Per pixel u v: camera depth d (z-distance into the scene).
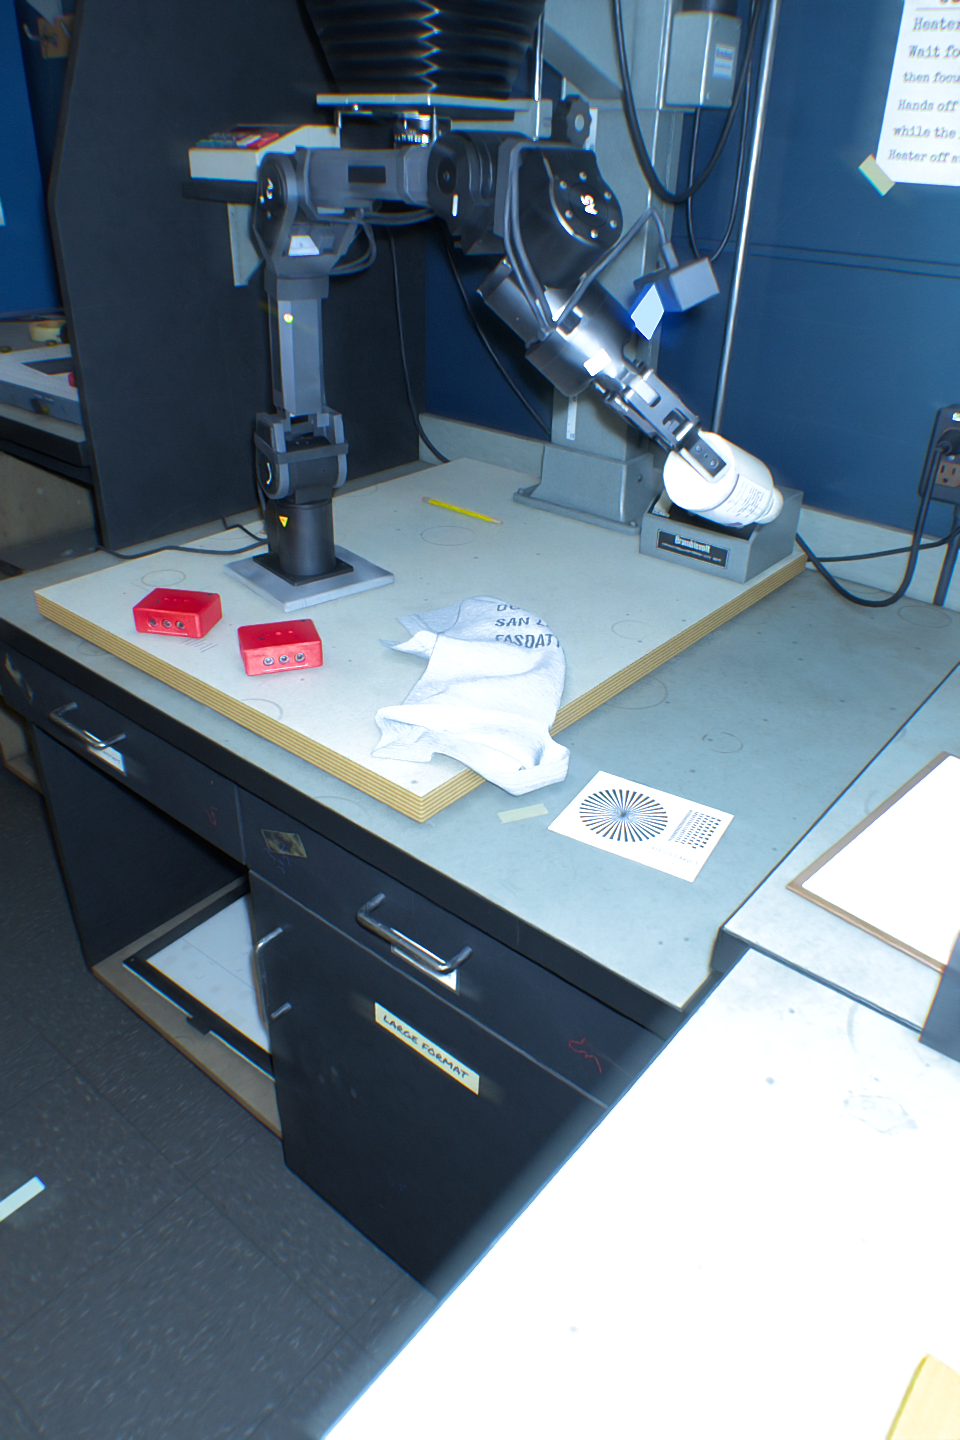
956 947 0.462
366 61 0.857
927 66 1.029
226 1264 1.244
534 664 0.953
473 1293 0.382
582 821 0.816
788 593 1.248
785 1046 0.493
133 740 1.065
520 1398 0.349
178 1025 1.430
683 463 0.763
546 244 0.645
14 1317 1.174
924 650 1.118
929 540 1.206
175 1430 1.075
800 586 1.270
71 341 1.171
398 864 0.788
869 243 1.136
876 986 0.530
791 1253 0.399
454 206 0.695
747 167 1.103
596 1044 0.749
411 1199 1.061
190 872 1.622
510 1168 0.901
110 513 1.280
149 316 1.225
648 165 0.974
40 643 1.073
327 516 1.106
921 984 0.532
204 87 1.173
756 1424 0.343
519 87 1.340
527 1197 0.902
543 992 0.766
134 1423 1.080
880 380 1.188
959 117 1.029
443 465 1.567
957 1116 0.458
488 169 0.678
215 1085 1.482
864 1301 0.382
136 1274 1.227
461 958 0.797
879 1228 0.409
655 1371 0.358
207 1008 1.443
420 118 0.902
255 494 1.455
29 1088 1.463
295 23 1.235
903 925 0.566
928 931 0.562
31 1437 1.062
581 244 0.635
